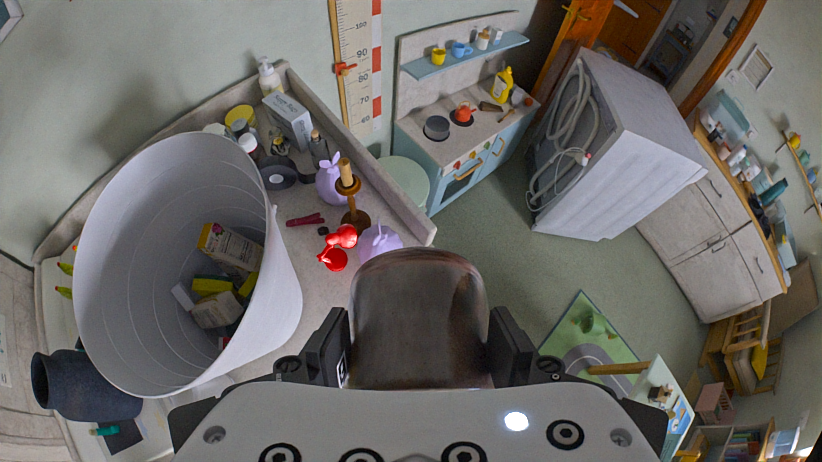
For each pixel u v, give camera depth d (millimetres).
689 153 780
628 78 979
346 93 899
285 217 526
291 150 604
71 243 422
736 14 907
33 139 239
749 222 741
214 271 437
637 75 1021
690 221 1132
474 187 1665
